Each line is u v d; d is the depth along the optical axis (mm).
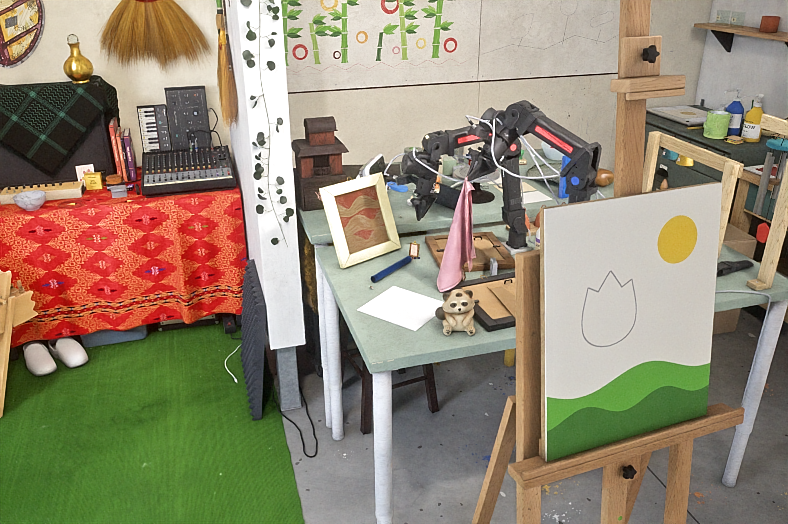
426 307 1962
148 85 3392
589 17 3930
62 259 3004
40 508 2342
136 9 3210
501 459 1451
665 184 2526
